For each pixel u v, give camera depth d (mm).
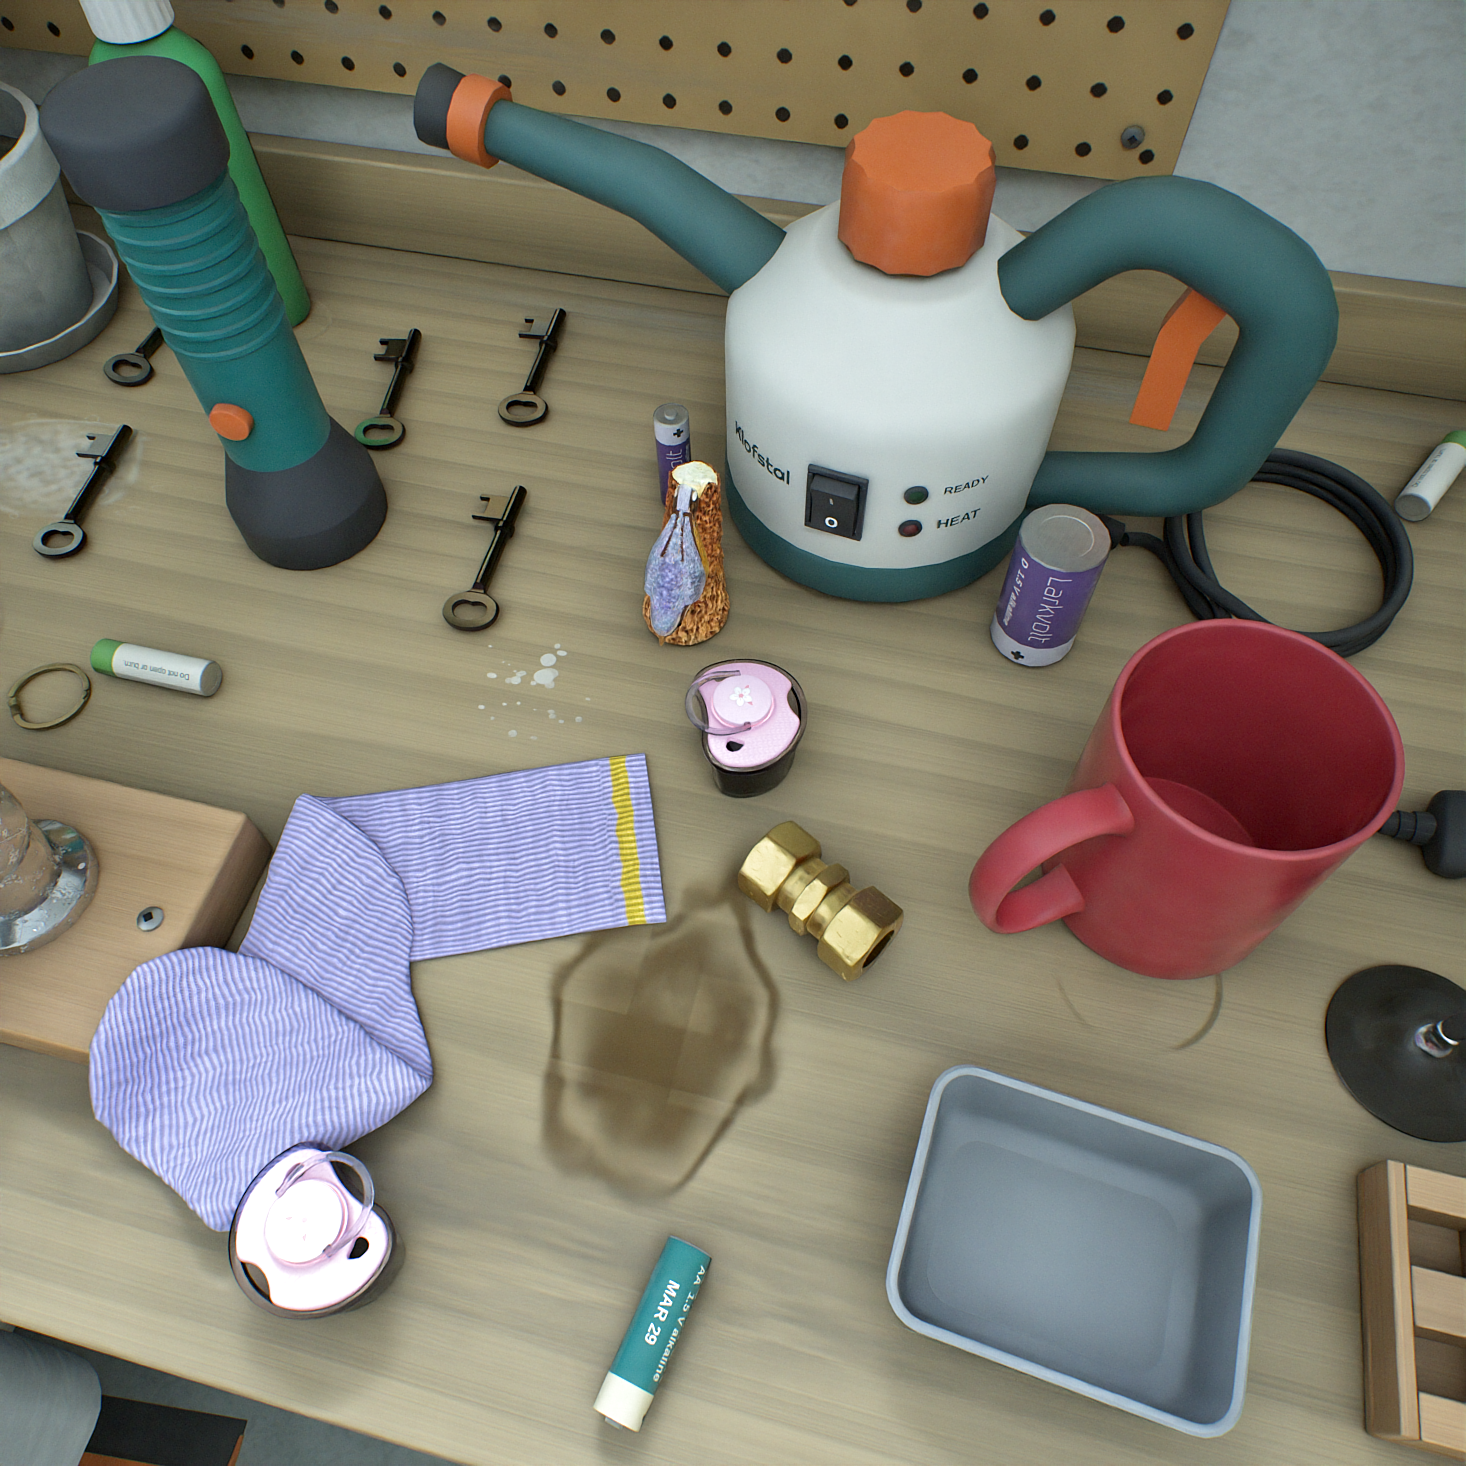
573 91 505
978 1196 353
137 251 375
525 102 515
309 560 490
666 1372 334
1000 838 341
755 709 408
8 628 484
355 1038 375
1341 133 462
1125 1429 323
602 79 497
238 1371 337
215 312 395
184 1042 372
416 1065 377
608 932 405
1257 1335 334
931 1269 342
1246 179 486
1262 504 502
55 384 564
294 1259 316
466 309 585
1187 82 440
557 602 484
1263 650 355
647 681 461
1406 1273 322
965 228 377
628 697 458
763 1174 362
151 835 397
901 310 388
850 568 458
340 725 454
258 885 419
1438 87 440
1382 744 331
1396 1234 328
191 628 482
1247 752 393
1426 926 399
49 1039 361
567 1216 357
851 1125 369
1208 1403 307
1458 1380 322
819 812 428
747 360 416
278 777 443
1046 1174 355
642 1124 370
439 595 488
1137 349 550
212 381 420
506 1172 364
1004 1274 341
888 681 458
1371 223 489
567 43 487
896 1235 320
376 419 538
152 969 365
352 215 599
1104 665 460
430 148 572
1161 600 476
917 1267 342
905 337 389
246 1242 325
